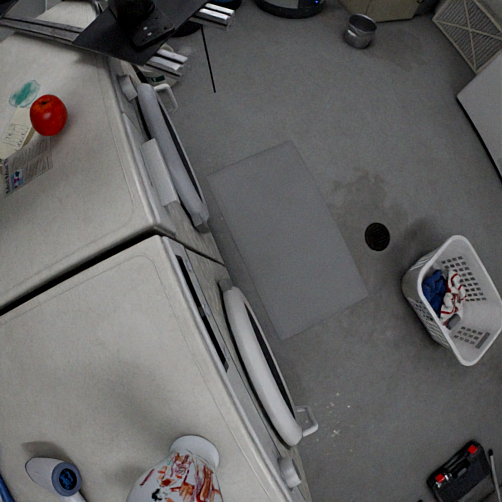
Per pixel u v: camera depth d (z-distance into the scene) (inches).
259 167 53.54
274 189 52.95
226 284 28.36
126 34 14.12
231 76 56.87
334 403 48.02
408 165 53.76
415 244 51.63
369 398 47.96
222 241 52.20
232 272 51.47
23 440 12.30
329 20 59.36
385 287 50.69
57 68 15.61
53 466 10.91
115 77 16.58
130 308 13.42
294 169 53.42
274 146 54.38
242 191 52.97
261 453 13.24
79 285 13.59
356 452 46.41
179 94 56.46
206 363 13.06
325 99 55.84
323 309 50.04
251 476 12.18
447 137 54.69
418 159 53.94
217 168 54.00
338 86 56.31
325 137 54.63
